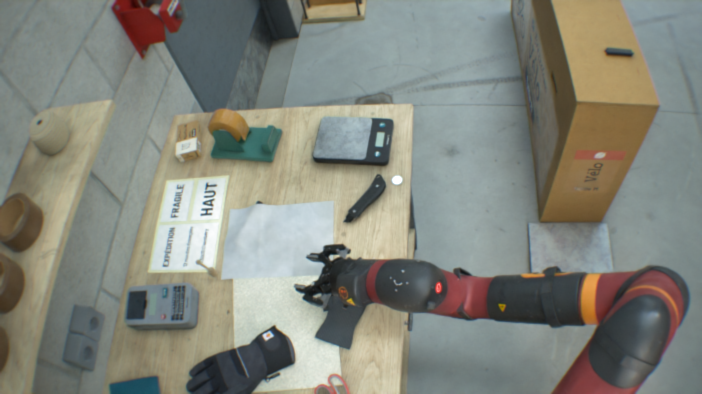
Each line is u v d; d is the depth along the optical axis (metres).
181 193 1.443
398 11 3.026
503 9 2.930
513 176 2.350
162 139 1.548
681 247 2.040
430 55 2.799
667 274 0.667
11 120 0.881
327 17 3.031
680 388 1.736
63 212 0.820
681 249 2.035
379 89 2.720
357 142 1.411
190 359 1.192
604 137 1.634
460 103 2.602
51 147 0.872
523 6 2.410
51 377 0.980
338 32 2.997
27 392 0.665
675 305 0.596
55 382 0.992
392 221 1.308
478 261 2.170
